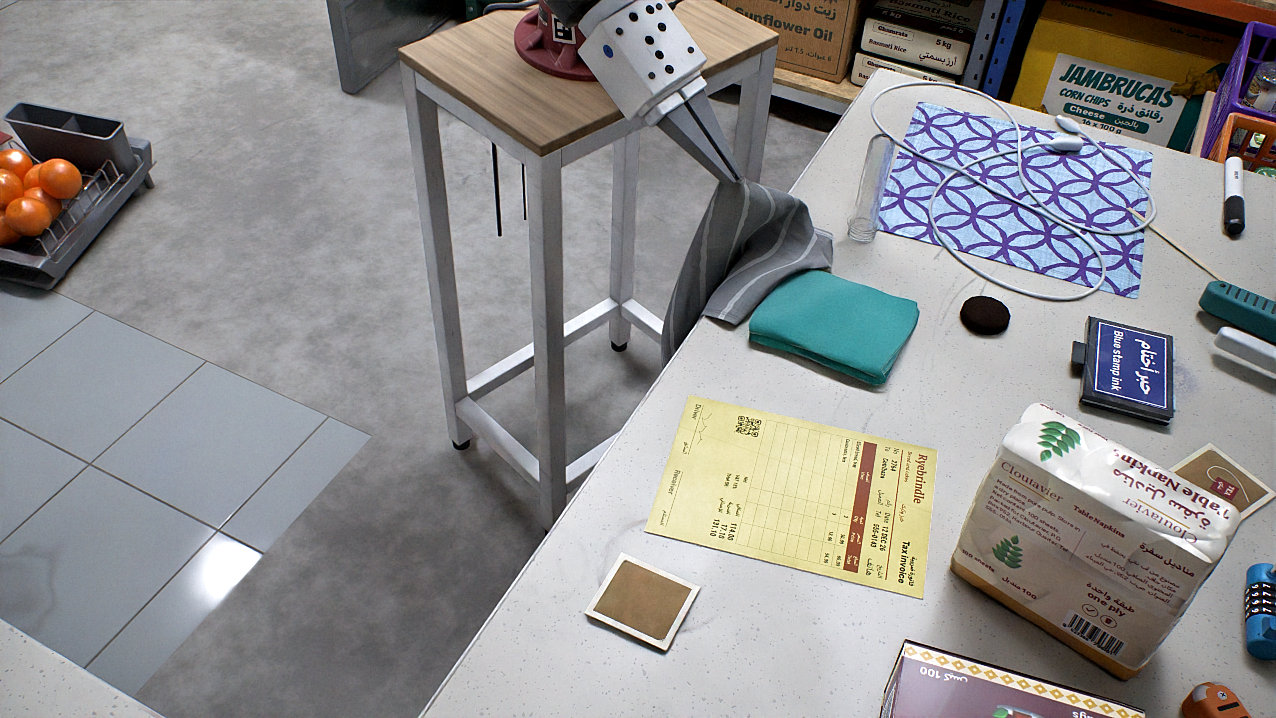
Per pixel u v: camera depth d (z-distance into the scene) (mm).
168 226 2416
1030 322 1002
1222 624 780
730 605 779
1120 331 974
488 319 2235
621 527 825
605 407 2073
